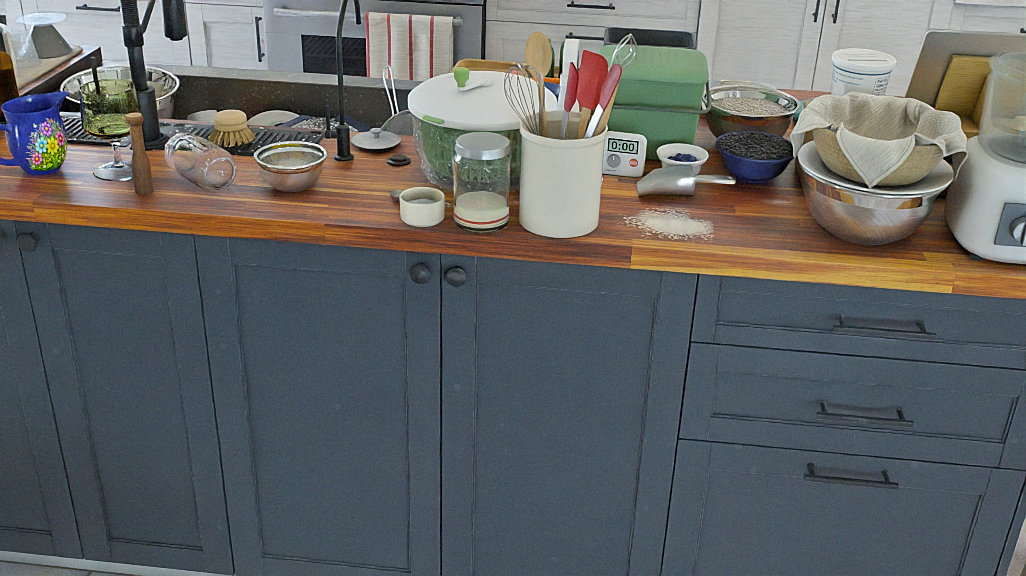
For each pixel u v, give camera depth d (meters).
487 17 3.694
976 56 1.842
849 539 1.987
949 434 1.857
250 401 2.000
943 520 1.942
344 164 2.005
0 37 2.319
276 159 1.932
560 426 1.945
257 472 2.078
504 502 2.041
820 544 2.000
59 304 1.939
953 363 1.789
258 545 2.156
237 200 1.849
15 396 2.060
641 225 1.805
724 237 1.773
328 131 2.007
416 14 3.654
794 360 1.816
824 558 2.014
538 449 1.974
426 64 3.660
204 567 2.202
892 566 2.004
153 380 2.004
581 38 3.648
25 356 2.003
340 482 2.065
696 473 1.948
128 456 2.097
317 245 1.820
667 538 2.026
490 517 2.062
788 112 2.059
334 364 1.939
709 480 1.962
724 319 1.804
